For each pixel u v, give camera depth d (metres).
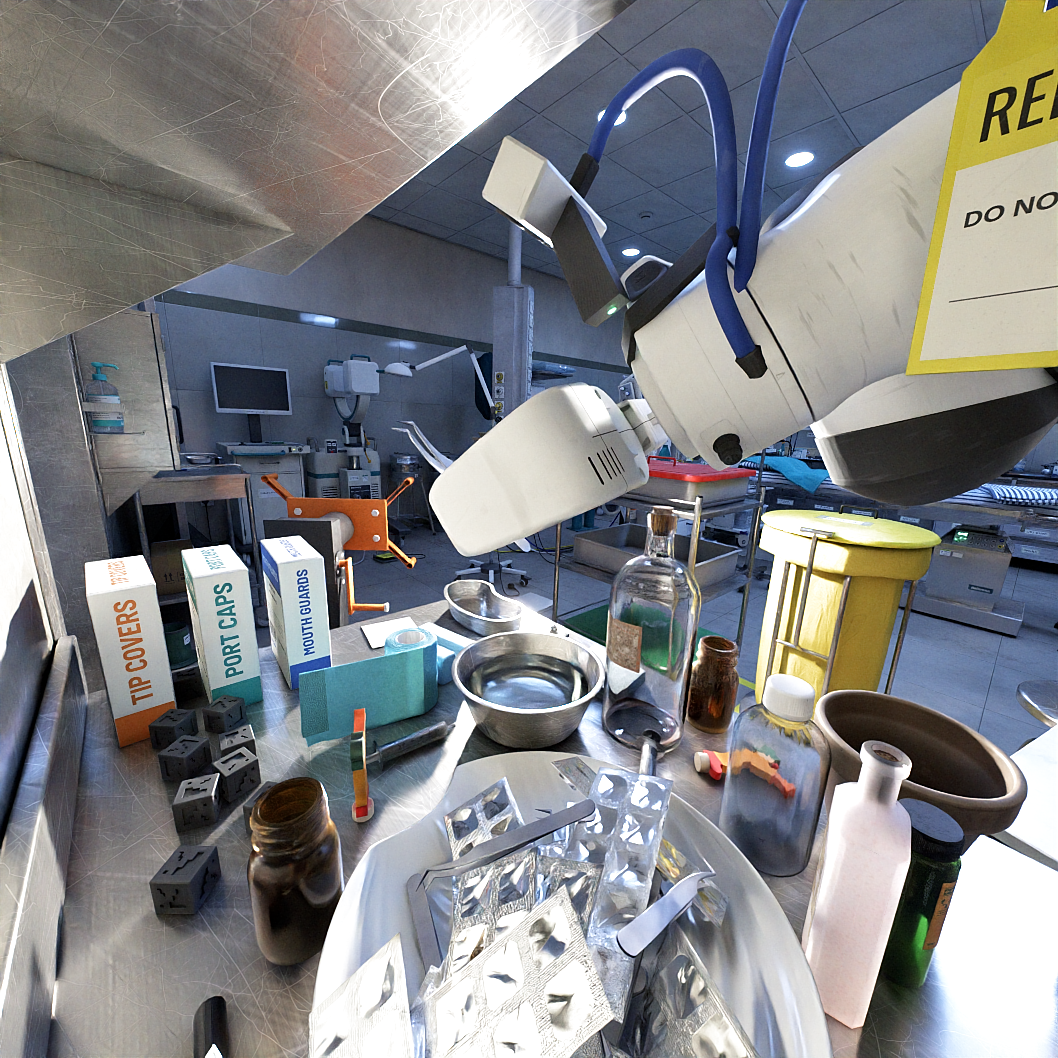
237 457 3.272
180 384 3.394
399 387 4.511
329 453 3.633
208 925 0.273
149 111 0.228
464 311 4.824
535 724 0.398
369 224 4.042
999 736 1.791
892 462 0.241
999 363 0.126
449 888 0.292
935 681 2.175
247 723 0.452
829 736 0.315
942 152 0.144
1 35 0.184
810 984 0.231
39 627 0.415
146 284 0.322
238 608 0.455
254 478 3.367
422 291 4.480
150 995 0.240
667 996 0.209
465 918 0.229
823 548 1.287
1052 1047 0.232
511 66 0.191
